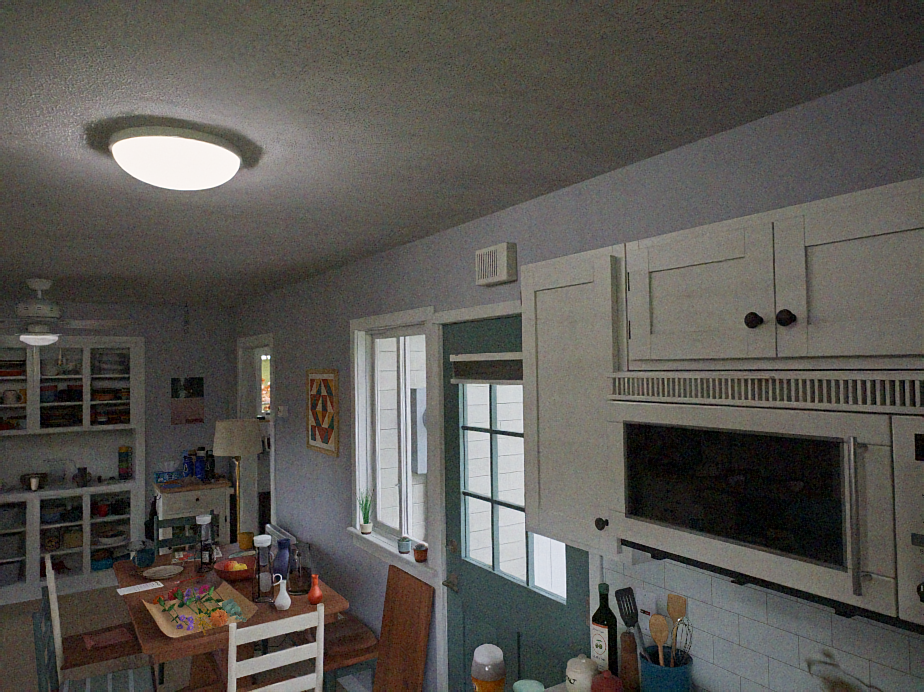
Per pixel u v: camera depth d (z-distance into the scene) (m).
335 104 1.456
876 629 1.354
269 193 2.187
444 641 2.817
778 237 1.196
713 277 1.322
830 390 1.077
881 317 1.056
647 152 1.823
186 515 5.475
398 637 3.011
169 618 2.862
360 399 3.611
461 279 2.715
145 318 5.781
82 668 4.035
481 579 2.596
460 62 1.264
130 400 5.692
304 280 4.353
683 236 1.399
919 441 0.950
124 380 5.941
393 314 3.204
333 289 3.916
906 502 0.965
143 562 3.592
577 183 2.125
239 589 3.230
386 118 1.543
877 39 1.199
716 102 1.479
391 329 3.363
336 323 3.876
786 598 1.518
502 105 1.477
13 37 1.143
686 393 1.314
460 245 2.722
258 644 4.332
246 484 5.732
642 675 1.701
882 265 1.055
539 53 1.233
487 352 2.562
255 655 4.179
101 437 5.830
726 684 1.651
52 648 2.859
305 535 4.332
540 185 2.142
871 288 1.069
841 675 1.413
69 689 2.825
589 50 1.224
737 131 1.634
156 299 5.397
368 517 3.500
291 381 4.580
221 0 1.038
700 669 1.716
